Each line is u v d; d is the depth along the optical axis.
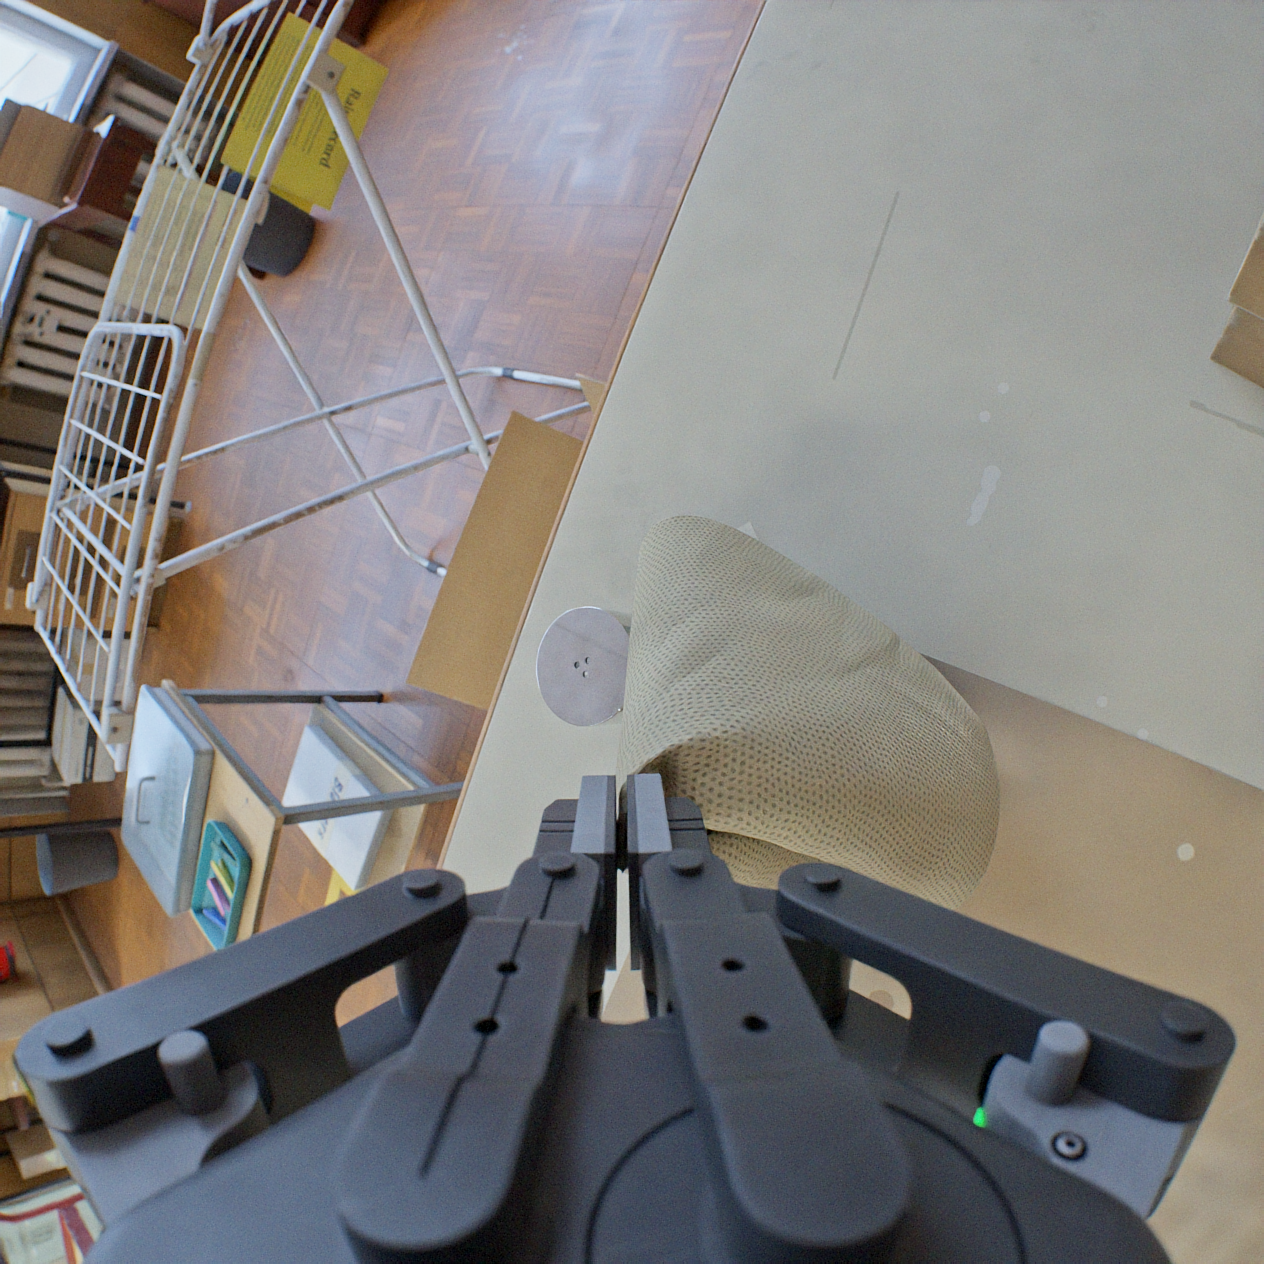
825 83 0.291
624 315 1.266
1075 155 0.229
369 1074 0.056
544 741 0.360
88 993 2.507
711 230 0.324
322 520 1.738
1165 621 0.214
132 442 2.631
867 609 0.276
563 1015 0.061
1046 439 0.239
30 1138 2.611
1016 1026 0.060
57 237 2.000
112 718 0.647
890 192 0.274
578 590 0.354
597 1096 0.054
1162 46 0.201
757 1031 0.057
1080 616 0.231
